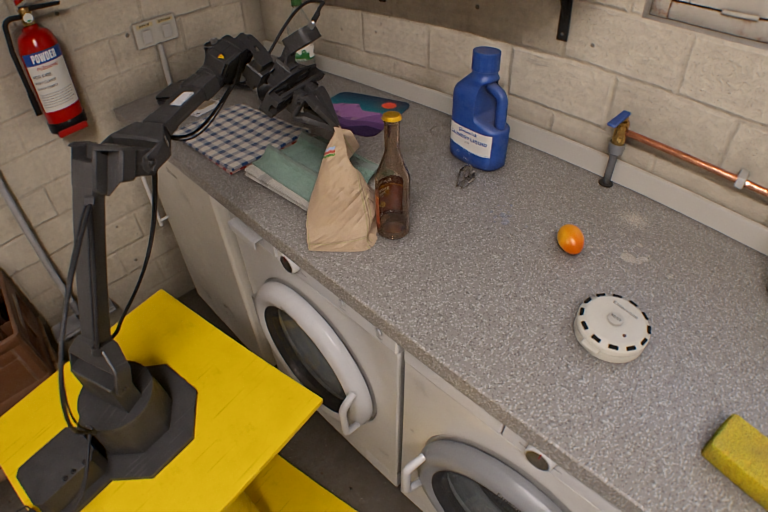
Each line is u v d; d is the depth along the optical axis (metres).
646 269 0.734
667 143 0.815
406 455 1.100
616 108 0.863
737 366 0.573
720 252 0.754
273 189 0.954
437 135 1.113
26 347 1.160
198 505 0.575
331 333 1.006
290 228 0.865
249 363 0.755
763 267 0.717
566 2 0.815
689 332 0.628
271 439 0.651
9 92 1.150
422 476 0.953
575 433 0.530
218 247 1.300
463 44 1.065
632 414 0.540
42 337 1.426
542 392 0.579
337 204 0.804
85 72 1.286
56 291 1.554
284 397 0.704
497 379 0.599
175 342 0.794
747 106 0.665
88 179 0.498
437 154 1.043
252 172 0.983
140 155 0.531
